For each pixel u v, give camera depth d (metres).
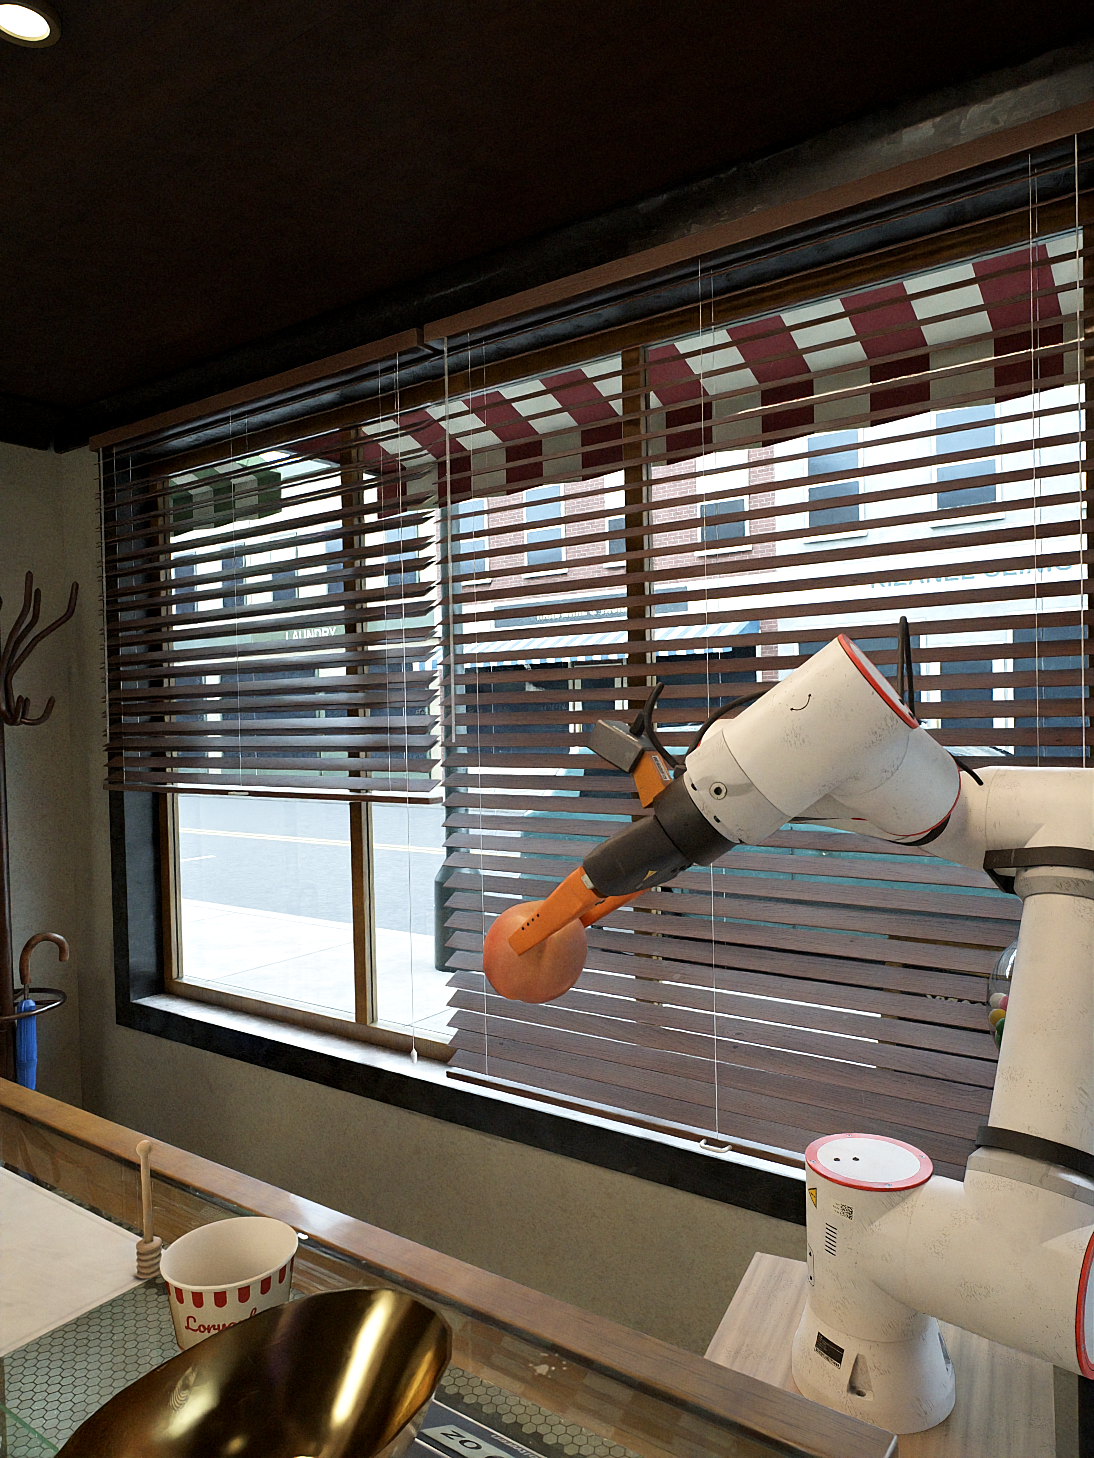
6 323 2.311
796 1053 1.709
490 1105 2.122
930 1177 0.912
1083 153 1.423
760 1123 1.744
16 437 2.935
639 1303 1.925
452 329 2.050
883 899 1.590
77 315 2.275
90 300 2.196
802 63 1.446
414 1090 2.252
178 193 1.761
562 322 1.977
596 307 1.910
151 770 2.982
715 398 1.725
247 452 2.460
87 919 3.056
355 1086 2.366
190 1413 0.512
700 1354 1.850
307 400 2.422
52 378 2.684
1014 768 1.039
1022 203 1.549
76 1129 1.123
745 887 1.728
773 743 0.649
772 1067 1.700
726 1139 1.754
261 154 1.646
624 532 1.859
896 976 1.589
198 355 2.540
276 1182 2.559
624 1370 0.690
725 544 1.727
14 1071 2.629
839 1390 0.895
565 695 1.945
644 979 2.020
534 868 1.994
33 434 2.962
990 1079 1.500
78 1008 3.100
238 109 1.524
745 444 1.689
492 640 2.025
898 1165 0.931
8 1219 0.920
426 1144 2.245
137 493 2.952
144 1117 2.905
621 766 0.717
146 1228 0.821
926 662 1.526
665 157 1.683
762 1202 1.760
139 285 2.127
